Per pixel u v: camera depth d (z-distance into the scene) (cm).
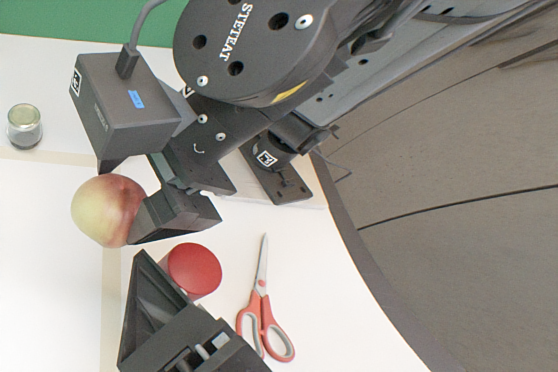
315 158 67.2
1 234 56.5
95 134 20.5
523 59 86.4
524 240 85.3
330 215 60.3
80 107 22.2
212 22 16.0
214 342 18.9
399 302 53.6
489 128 90.1
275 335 49.6
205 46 16.3
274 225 58.9
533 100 87.6
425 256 94.5
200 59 16.6
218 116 22.8
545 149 85.3
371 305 52.7
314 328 50.4
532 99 87.7
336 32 16.1
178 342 20.4
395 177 100.6
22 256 54.6
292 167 62.4
